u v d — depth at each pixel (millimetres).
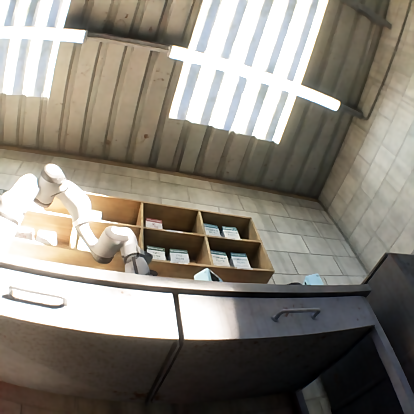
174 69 2256
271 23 2150
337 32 2224
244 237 2074
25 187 1124
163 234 1688
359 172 2551
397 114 2113
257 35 2173
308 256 2226
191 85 2321
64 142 2383
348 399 1087
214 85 2352
